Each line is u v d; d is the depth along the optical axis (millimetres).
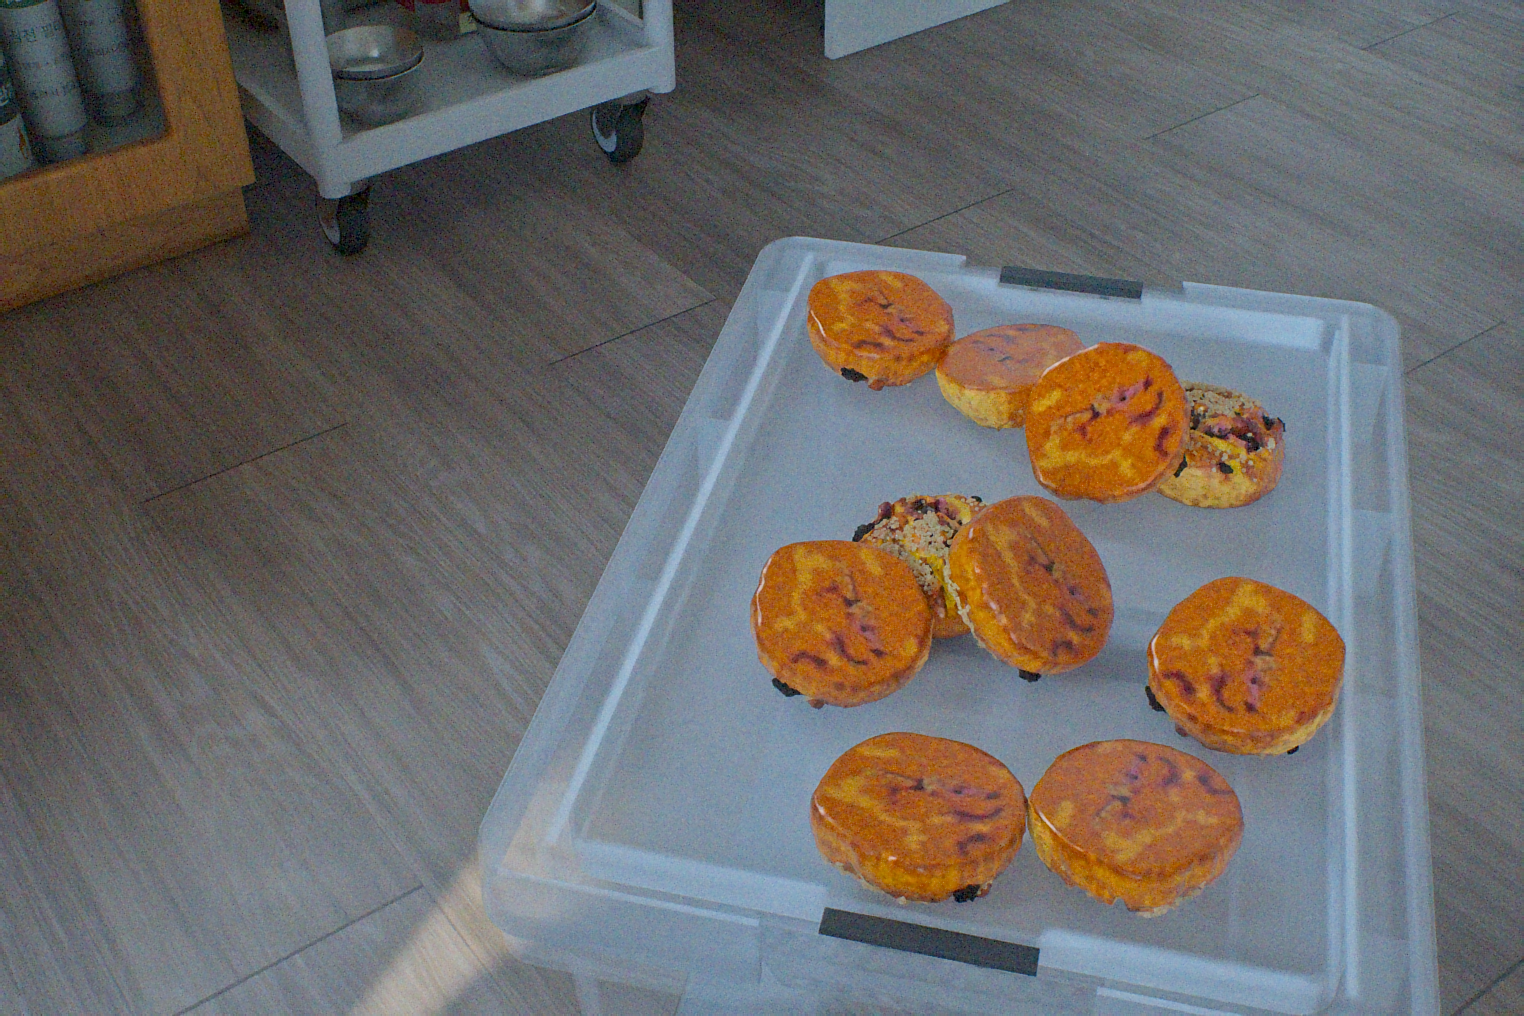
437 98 1752
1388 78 2054
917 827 744
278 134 1696
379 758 1228
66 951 1103
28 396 1576
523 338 1642
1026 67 2087
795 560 872
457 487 1467
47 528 1430
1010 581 839
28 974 1090
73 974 1089
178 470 1489
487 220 1816
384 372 1601
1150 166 1893
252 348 1634
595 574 1379
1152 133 1952
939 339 1044
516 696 1275
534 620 1338
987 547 839
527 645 1317
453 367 1606
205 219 1761
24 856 1163
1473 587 1357
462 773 1217
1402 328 1641
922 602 861
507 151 1934
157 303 1696
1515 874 1139
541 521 1431
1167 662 829
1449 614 1333
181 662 1306
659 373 1595
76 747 1240
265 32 1880
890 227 1796
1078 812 751
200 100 1631
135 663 1306
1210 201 1832
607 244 1775
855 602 858
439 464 1492
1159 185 1860
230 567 1390
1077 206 1826
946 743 792
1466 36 2143
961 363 1028
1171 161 1901
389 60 1742
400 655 1309
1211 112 1991
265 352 1628
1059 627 847
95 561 1397
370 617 1343
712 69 2092
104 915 1124
